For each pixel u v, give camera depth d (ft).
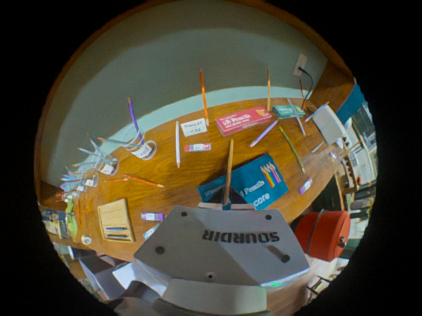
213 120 0.962
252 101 1.043
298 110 0.869
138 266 0.803
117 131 0.816
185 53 0.441
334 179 1.476
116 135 0.851
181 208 0.323
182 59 0.483
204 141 0.881
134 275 0.707
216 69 0.635
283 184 0.595
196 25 0.223
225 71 0.667
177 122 0.974
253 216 0.253
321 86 0.609
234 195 0.451
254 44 0.385
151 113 0.852
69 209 0.630
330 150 0.687
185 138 0.914
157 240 0.179
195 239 0.193
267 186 0.609
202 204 0.365
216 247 0.168
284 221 0.198
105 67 0.232
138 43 0.224
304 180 0.647
